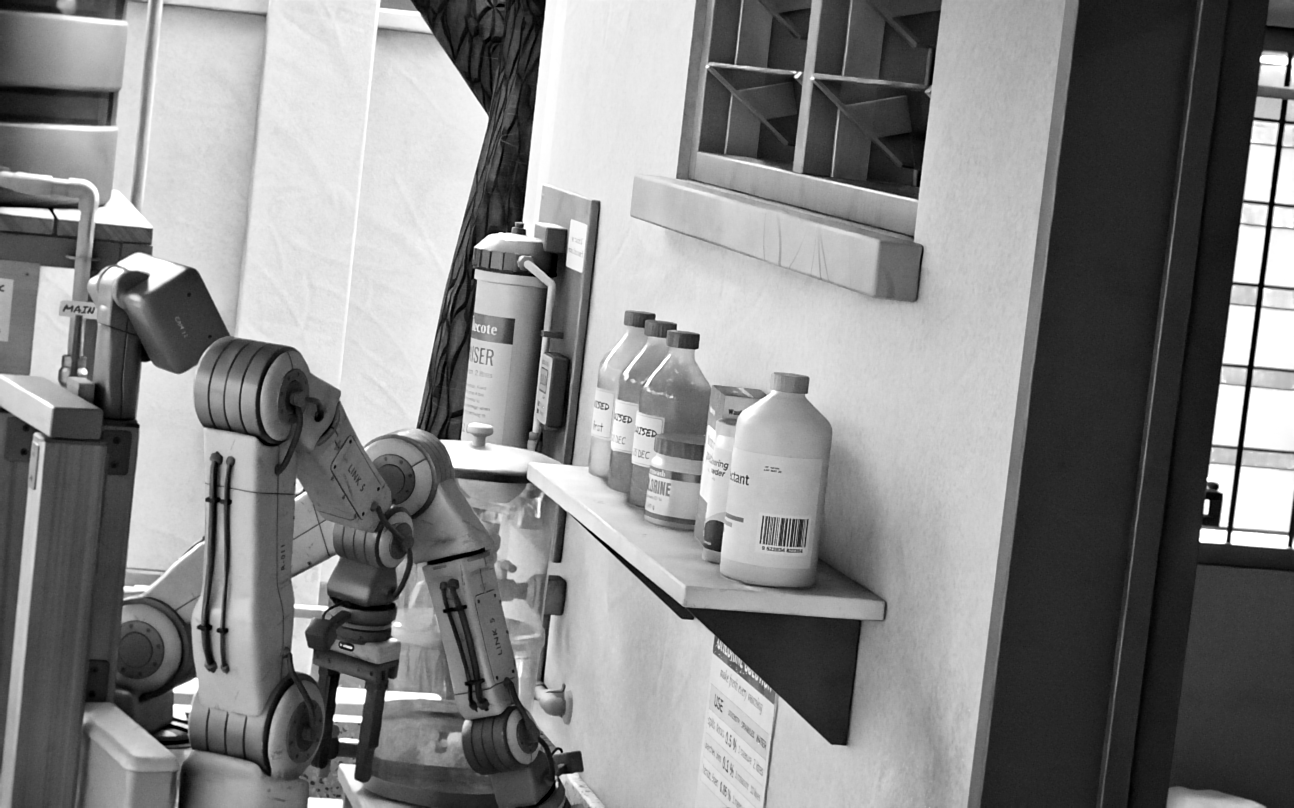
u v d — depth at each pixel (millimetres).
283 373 3037
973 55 3251
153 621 3442
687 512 3700
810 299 3749
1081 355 3004
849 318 3590
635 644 4444
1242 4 2999
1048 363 2997
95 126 5545
